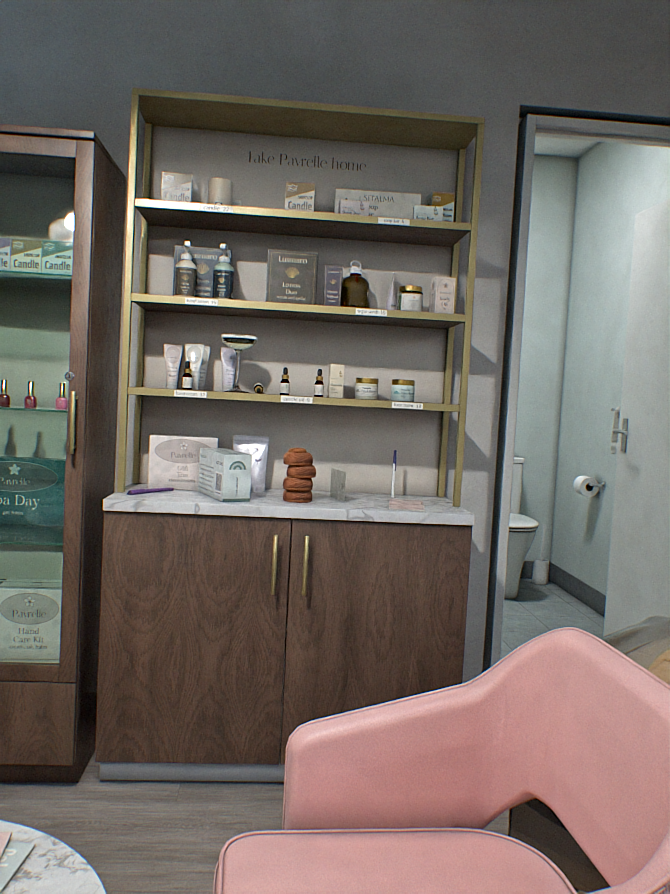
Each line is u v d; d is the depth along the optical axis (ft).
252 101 7.000
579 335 15.416
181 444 7.549
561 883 3.397
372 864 3.412
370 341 8.014
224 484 6.848
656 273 10.700
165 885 5.592
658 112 8.119
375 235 7.650
